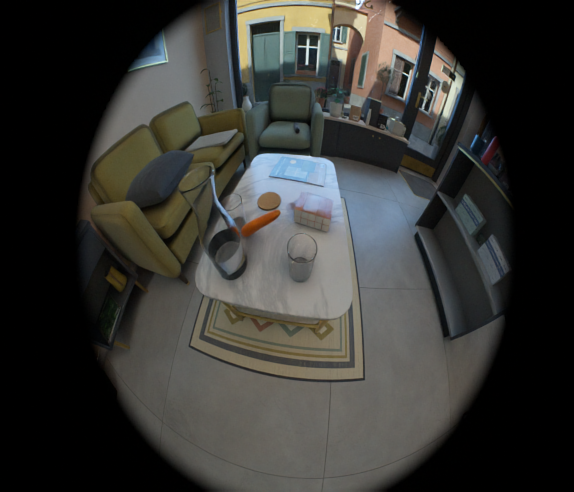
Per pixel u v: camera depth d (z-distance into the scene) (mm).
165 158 528
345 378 559
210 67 1111
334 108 1381
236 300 349
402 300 771
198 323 662
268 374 568
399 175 1741
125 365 401
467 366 434
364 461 314
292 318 589
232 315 710
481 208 479
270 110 1235
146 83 493
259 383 545
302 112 1188
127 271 571
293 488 258
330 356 621
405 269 897
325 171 703
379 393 502
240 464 310
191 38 670
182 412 392
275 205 540
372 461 306
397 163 1648
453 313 588
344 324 707
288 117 1245
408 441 318
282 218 512
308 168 711
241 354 608
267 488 250
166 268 550
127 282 549
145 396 360
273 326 697
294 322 600
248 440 387
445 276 744
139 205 488
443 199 704
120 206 303
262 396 513
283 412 478
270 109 1228
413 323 684
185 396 443
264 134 1067
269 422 447
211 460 290
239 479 260
